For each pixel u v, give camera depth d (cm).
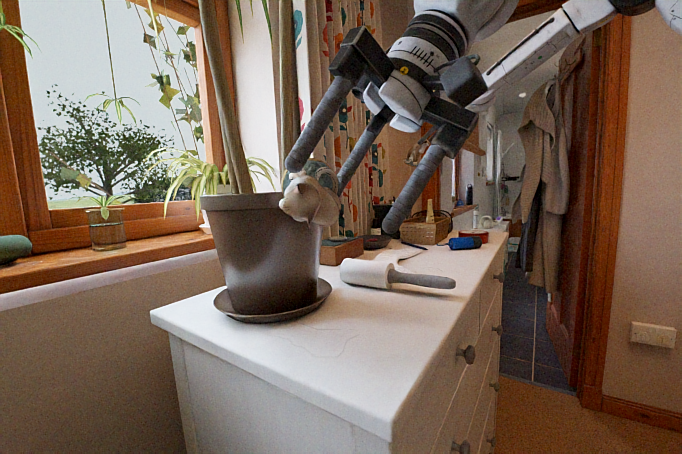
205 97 91.2
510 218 494.0
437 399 41.6
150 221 77.2
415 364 32.1
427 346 35.6
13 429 44.2
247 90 93.2
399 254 78.3
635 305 128.4
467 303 48.8
